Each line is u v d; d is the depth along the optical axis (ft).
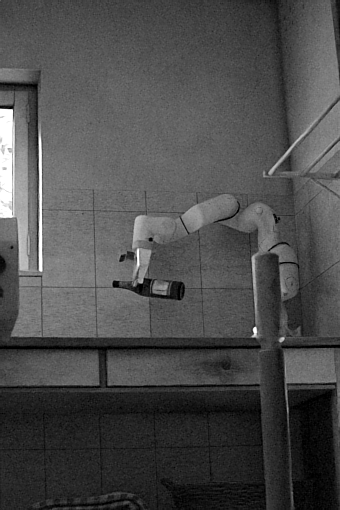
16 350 10.955
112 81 14.140
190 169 14.044
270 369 7.935
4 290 7.422
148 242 13.015
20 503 12.504
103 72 14.147
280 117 14.516
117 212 13.686
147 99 14.176
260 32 14.799
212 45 14.588
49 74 13.981
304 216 13.801
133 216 13.717
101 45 14.244
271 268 8.128
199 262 13.742
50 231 13.440
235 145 14.267
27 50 14.006
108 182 13.764
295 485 11.605
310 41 13.603
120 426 12.992
